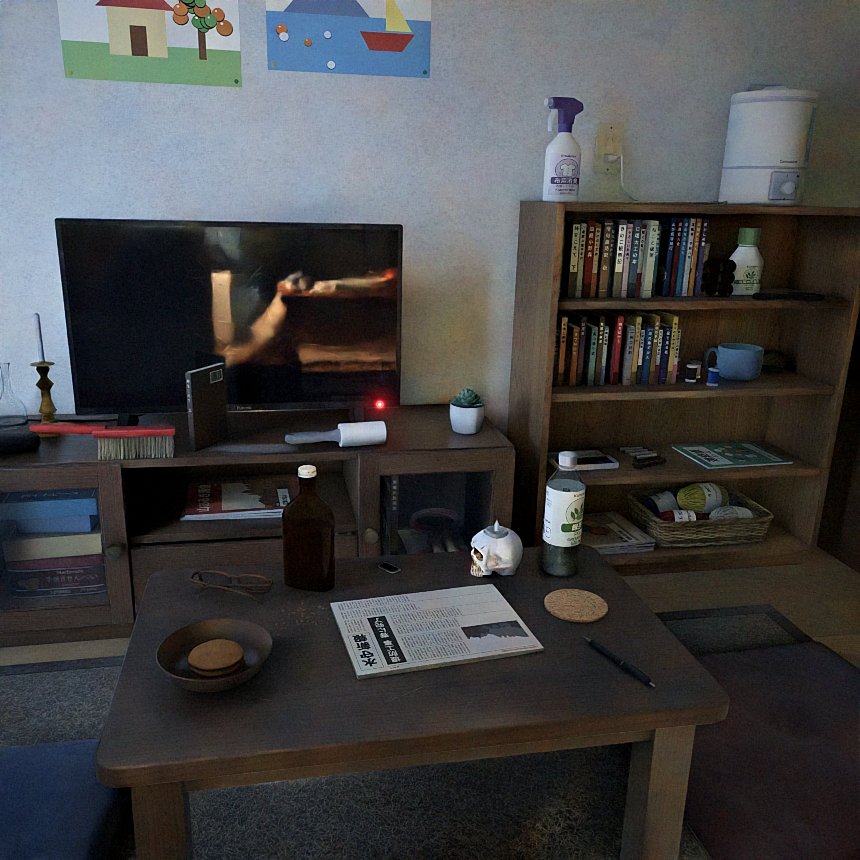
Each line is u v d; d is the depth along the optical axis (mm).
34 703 1542
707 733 1398
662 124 2057
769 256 2187
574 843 1240
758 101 1863
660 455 2191
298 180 1932
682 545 2133
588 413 2222
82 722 1491
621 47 1983
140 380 1780
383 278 1815
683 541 2128
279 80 1861
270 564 1396
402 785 1350
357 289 1811
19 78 1765
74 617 1715
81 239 1675
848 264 1996
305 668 1097
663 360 2022
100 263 1695
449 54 1914
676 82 2033
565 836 1253
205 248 1725
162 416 1974
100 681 1613
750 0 2009
